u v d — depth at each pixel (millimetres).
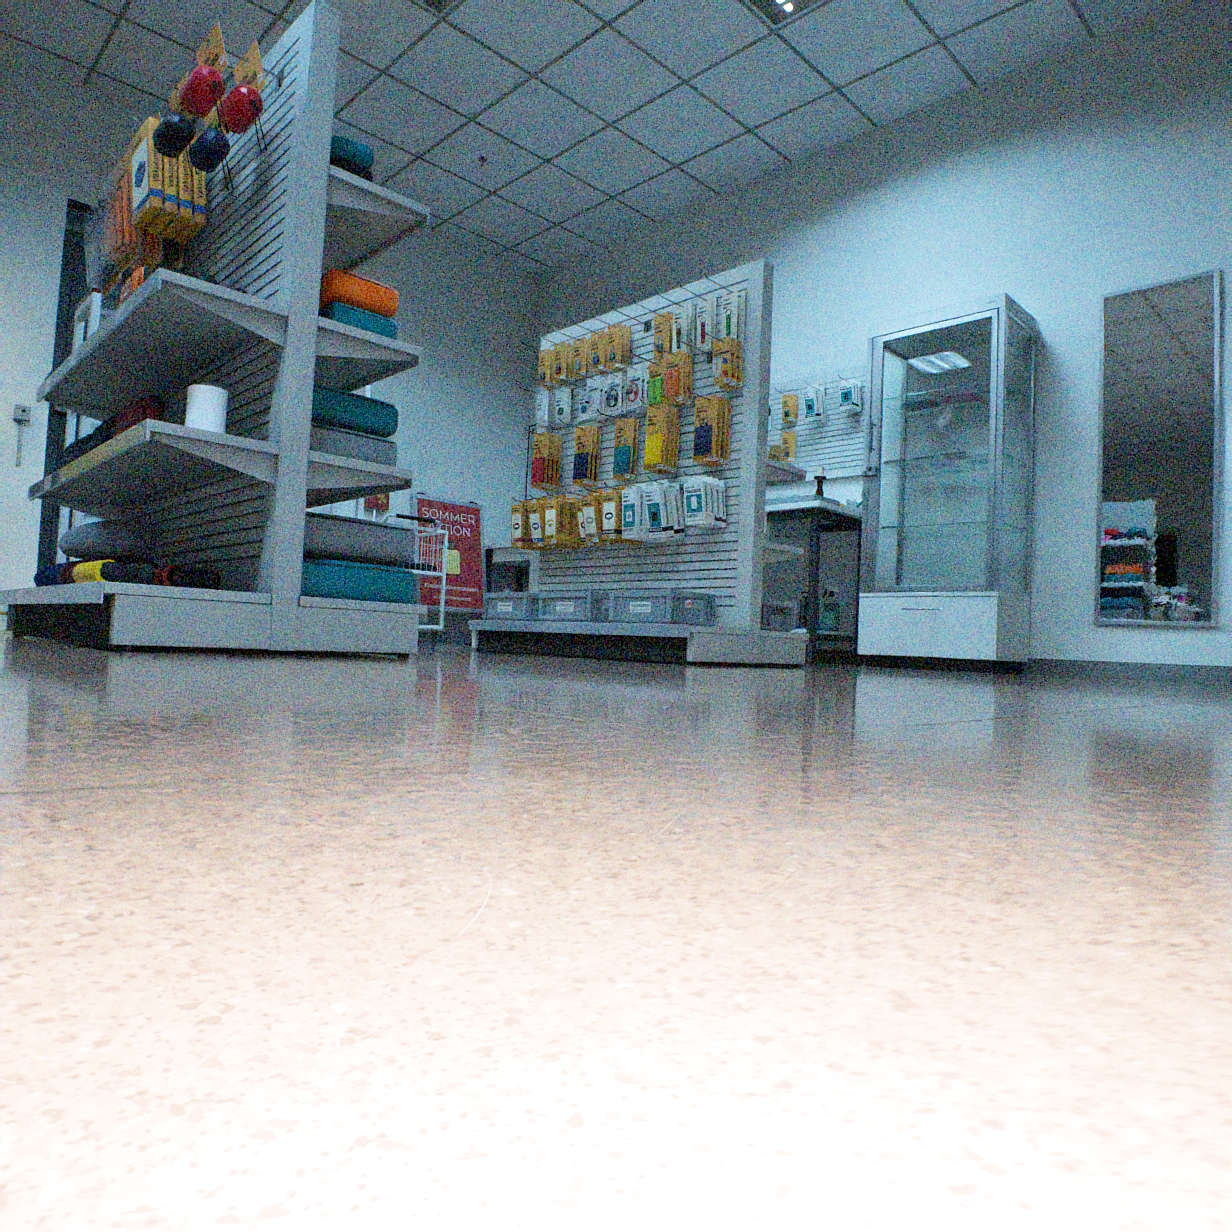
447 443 6581
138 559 2124
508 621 3409
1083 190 4060
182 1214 80
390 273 6208
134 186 2161
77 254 4773
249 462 1746
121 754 361
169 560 2284
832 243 5087
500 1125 99
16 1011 120
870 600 4324
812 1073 115
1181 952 168
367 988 136
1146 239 3850
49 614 2064
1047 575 4107
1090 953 167
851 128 4936
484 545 6719
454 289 6604
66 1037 113
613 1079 111
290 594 1797
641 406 3343
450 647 4295
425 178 5715
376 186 1925
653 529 3104
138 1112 97
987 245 4398
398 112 4978
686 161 5377
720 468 3077
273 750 398
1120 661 3853
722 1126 101
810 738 571
